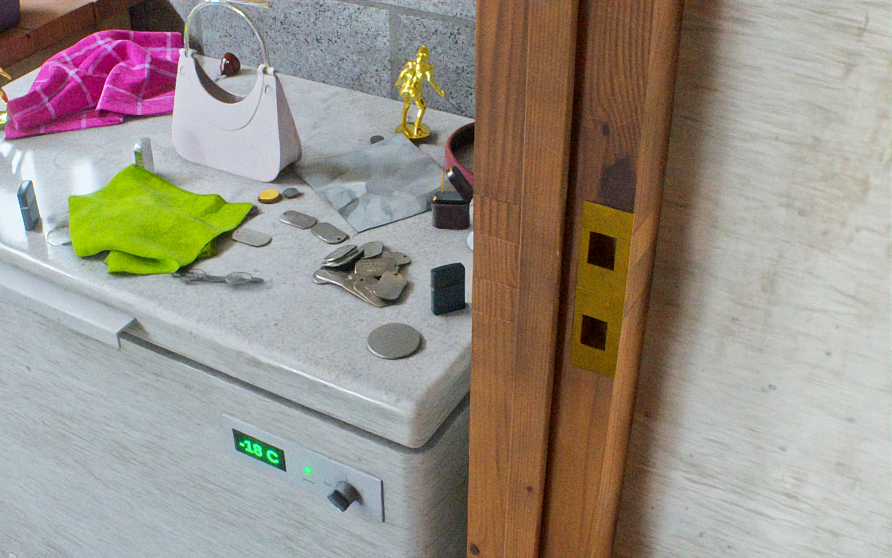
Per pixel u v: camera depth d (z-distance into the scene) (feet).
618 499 3.127
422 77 4.877
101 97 5.267
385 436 3.666
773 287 2.538
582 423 2.779
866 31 2.108
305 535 4.267
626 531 3.225
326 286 4.096
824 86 2.218
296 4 6.352
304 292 4.065
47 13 6.315
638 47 2.161
